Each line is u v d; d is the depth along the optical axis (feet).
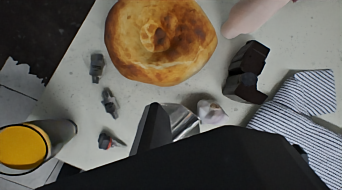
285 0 0.698
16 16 3.830
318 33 1.243
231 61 1.185
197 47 1.045
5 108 3.931
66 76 1.144
